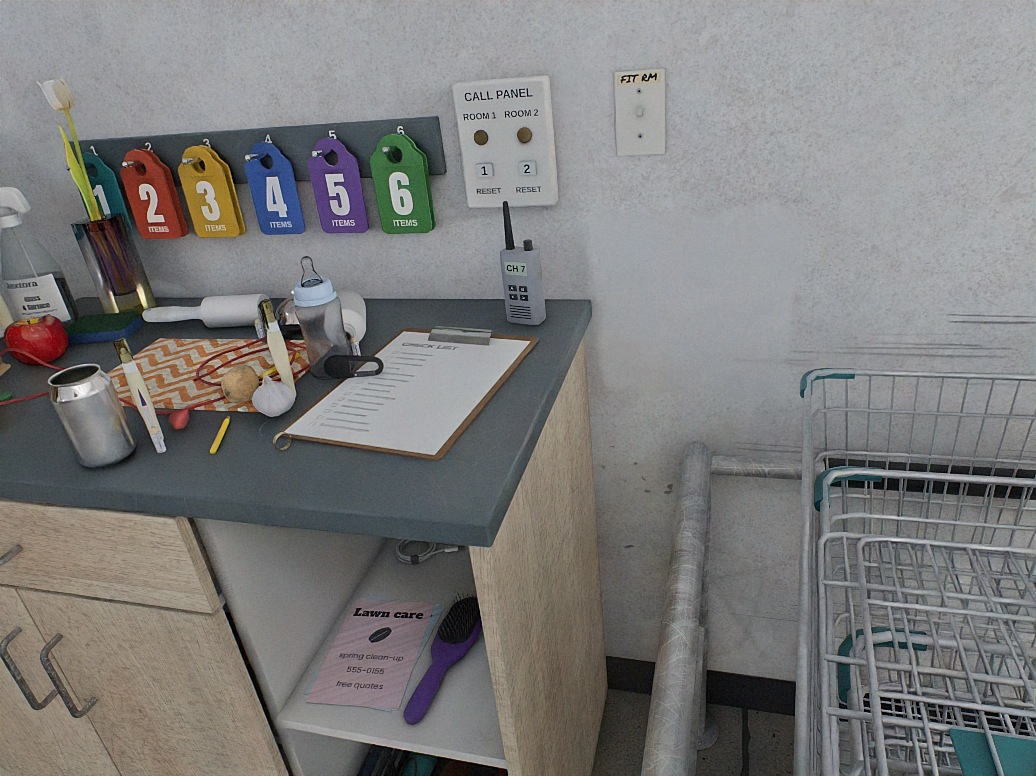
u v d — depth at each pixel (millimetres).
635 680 1597
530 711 969
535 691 991
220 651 944
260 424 940
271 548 1016
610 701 1602
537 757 1016
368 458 844
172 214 1260
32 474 889
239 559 950
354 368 1056
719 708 1560
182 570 882
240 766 1074
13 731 1211
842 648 616
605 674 1590
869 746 681
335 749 1207
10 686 1138
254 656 999
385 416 916
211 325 1235
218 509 810
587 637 1360
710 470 1194
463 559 1292
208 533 898
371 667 1100
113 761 1174
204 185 1218
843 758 1257
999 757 450
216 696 999
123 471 873
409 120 1115
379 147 1109
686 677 759
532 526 943
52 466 900
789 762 1440
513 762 929
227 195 1215
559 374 993
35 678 1105
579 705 1307
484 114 1067
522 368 1003
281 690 1052
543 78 1024
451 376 993
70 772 1231
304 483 812
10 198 1209
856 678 531
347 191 1173
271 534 1015
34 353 1152
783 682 1488
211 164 1197
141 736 1107
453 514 737
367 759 1270
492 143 1085
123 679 1040
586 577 1328
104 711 1099
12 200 1211
